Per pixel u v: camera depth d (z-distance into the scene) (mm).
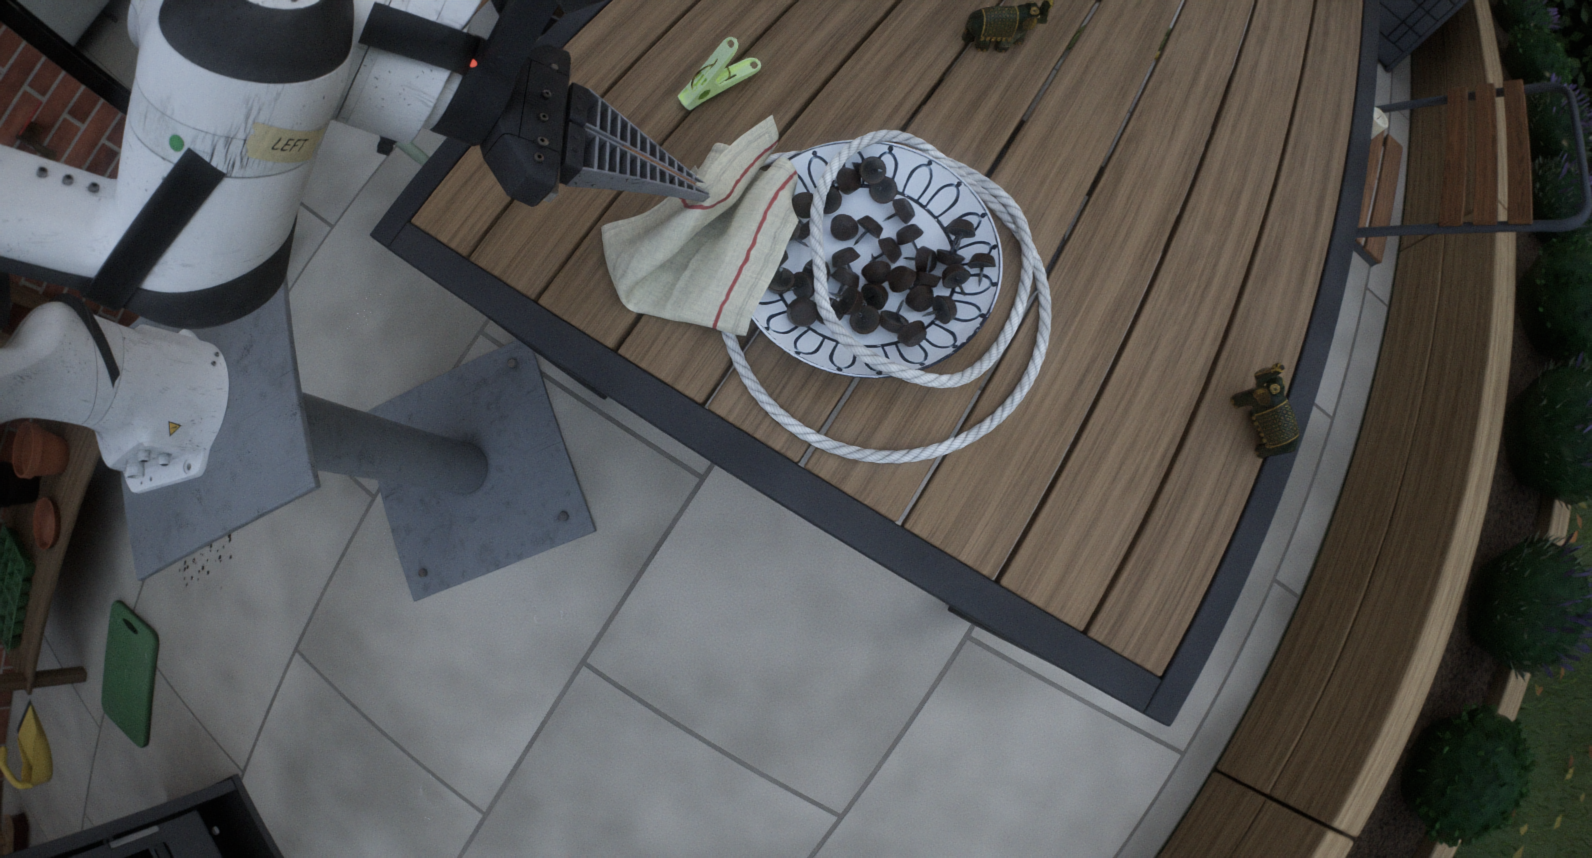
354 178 1388
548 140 333
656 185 409
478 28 1475
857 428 520
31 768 1024
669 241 479
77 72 790
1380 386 1253
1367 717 819
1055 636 489
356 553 1217
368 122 273
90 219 170
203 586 1191
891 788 1140
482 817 1117
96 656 1137
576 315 537
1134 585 496
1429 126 1344
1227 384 528
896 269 510
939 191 532
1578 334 784
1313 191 571
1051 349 533
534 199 339
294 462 525
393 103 266
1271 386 466
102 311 1185
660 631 1197
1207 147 583
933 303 511
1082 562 500
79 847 564
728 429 519
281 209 220
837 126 572
